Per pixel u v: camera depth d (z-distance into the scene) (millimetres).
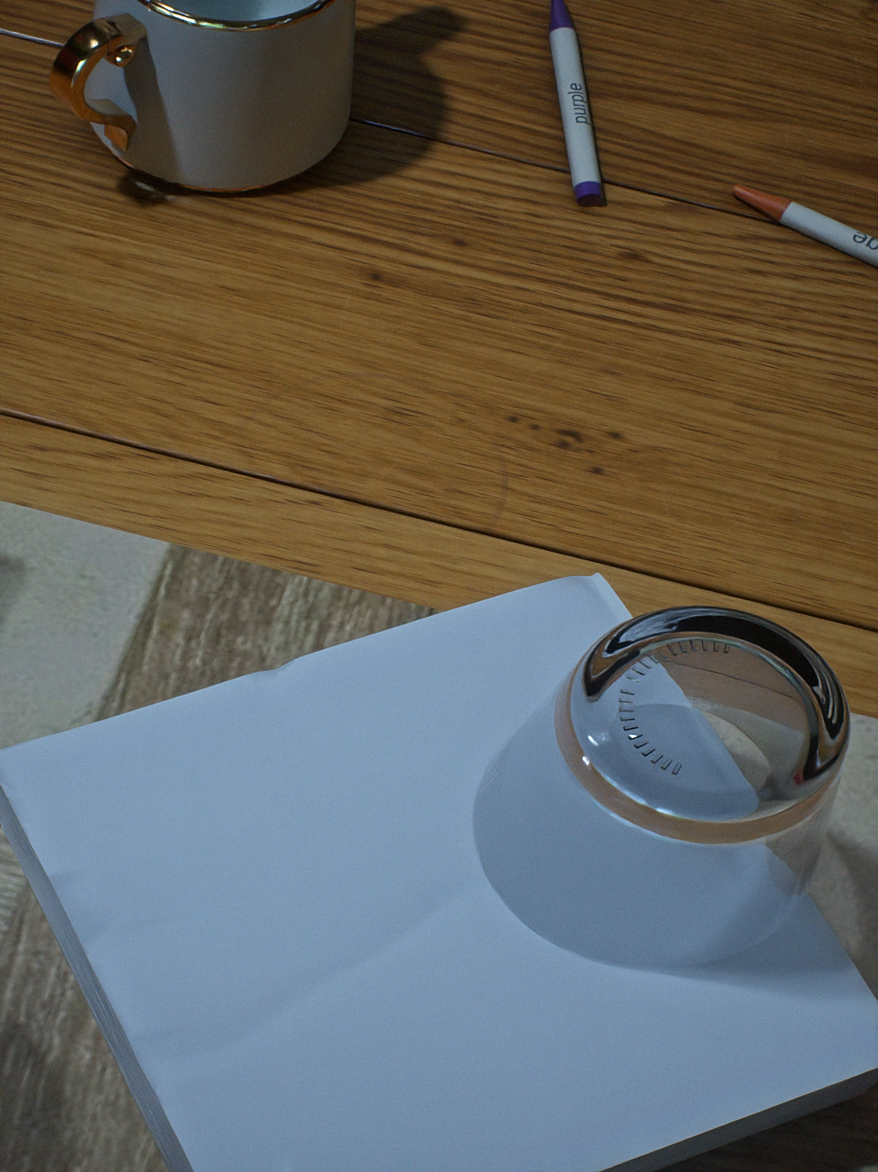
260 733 669
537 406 776
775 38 861
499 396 777
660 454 773
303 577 737
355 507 752
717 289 806
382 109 827
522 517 756
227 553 739
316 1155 612
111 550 735
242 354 774
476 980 639
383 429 766
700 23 860
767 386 789
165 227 794
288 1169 610
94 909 639
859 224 825
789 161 835
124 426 757
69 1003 666
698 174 828
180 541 740
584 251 808
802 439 781
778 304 805
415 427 768
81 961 646
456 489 759
